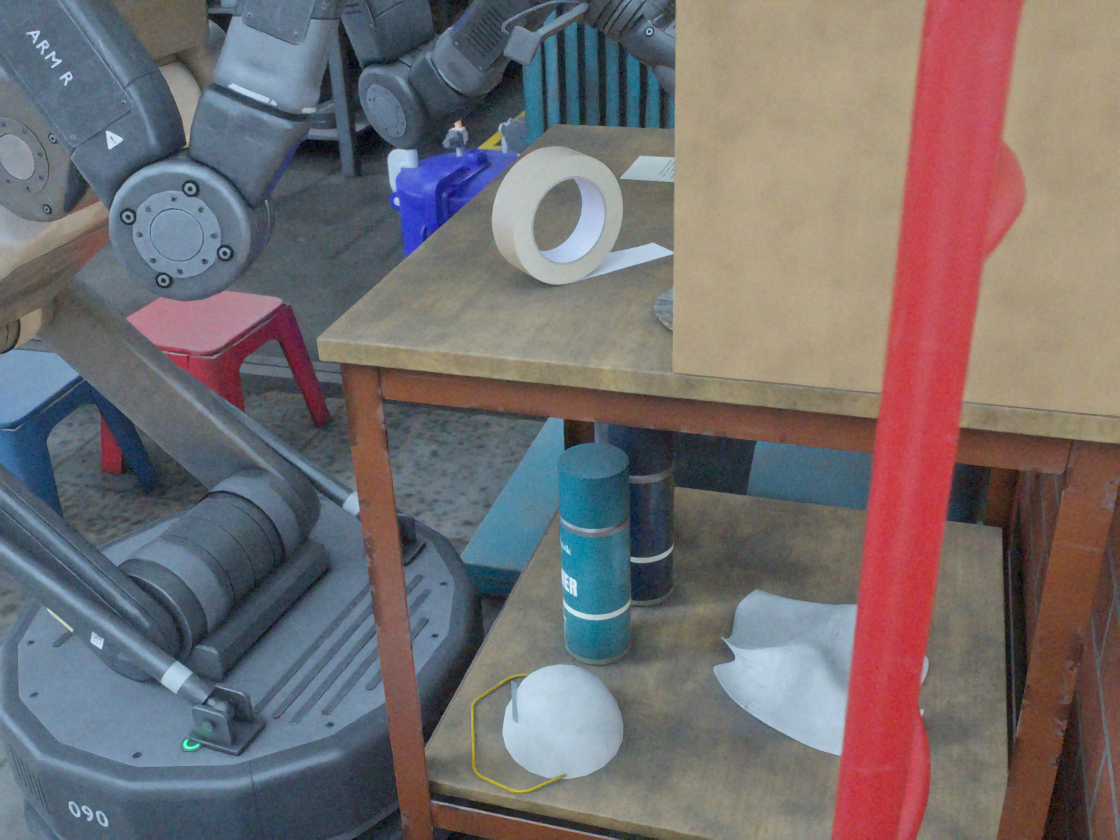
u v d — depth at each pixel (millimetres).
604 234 908
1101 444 720
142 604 1189
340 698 1209
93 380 1430
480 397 835
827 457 1934
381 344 827
